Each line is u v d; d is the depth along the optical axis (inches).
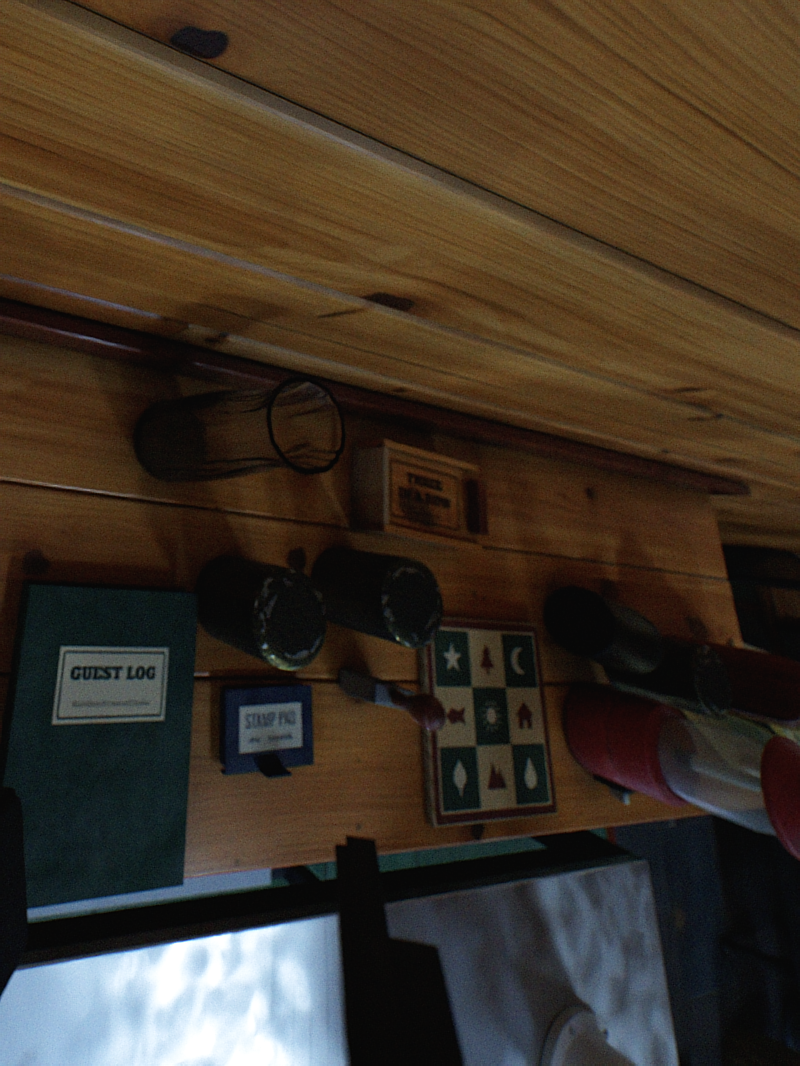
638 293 13.12
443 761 22.75
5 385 19.92
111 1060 16.66
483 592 26.43
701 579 33.60
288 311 16.89
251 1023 18.40
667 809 27.59
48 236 14.04
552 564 28.80
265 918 19.71
